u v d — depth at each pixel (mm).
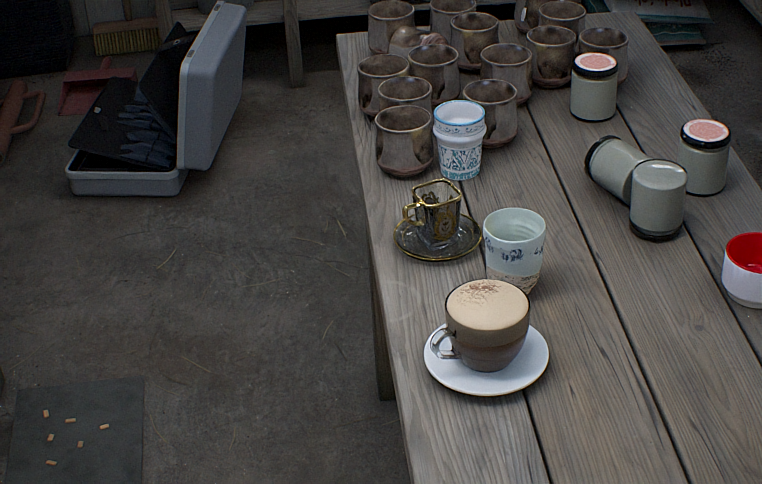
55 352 2719
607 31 1918
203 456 2420
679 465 1213
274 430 2478
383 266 1532
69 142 3201
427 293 1480
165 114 3130
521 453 1241
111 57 3949
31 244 3102
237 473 2376
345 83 1970
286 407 2537
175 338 2746
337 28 4160
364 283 2897
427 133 1673
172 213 3197
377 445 2430
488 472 1220
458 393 1324
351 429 2473
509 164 1730
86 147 3203
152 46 4070
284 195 3248
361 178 1717
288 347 2705
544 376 1341
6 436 2484
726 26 4074
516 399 1311
